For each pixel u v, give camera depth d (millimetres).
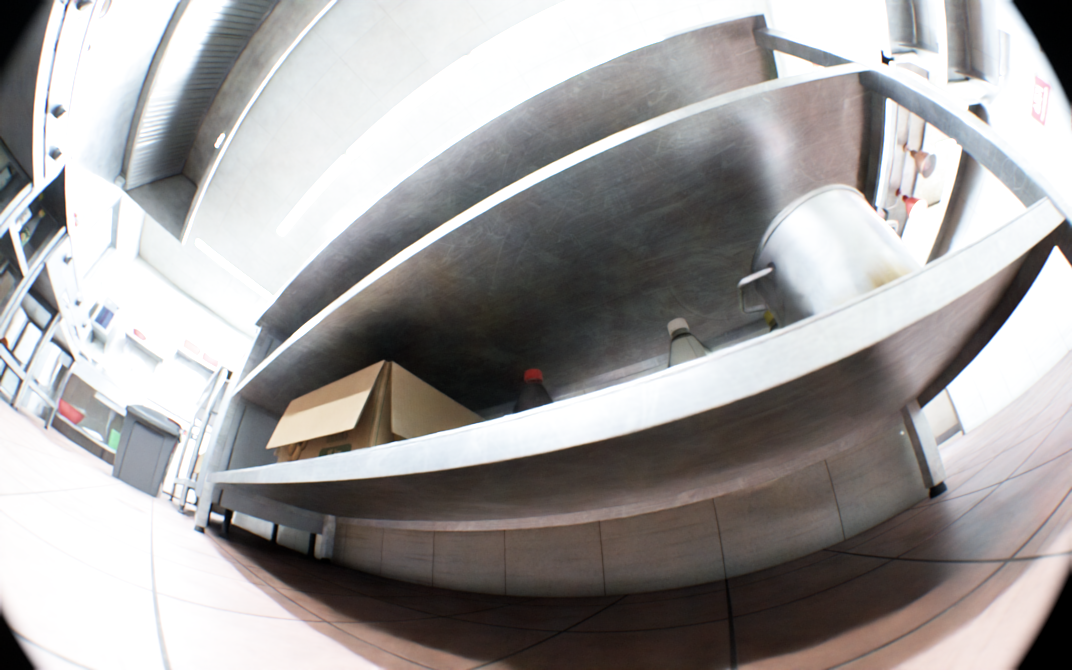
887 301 112
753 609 224
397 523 879
